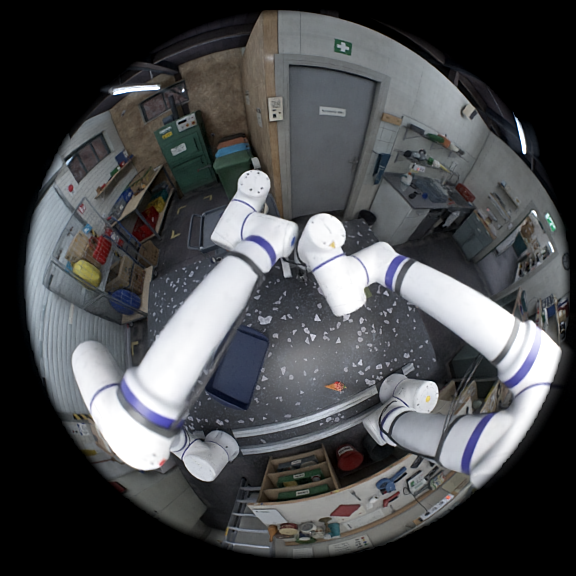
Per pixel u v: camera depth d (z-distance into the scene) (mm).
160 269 2005
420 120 811
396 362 773
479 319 157
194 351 198
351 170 1508
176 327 197
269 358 798
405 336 836
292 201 1728
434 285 253
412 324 866
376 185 1717
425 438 172
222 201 2617
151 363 153
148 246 1827
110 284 1158
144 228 1936
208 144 2342
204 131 2029
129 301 1325
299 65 417
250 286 306
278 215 1198
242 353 800
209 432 552
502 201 956
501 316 119
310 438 577
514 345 76
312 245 366
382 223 1937
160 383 145
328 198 1834
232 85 1350
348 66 400
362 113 871
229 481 816
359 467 954
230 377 740
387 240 1956
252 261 311
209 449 388
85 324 729
